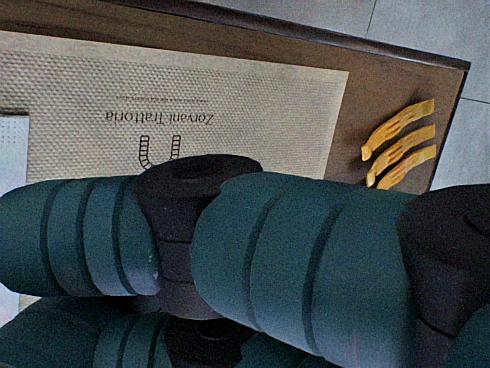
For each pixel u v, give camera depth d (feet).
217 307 0.256
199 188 0.264
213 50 1.078
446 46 5.888
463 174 7.506
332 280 0.199
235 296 0.236
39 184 0.307
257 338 0.314
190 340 0.322
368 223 0.202
